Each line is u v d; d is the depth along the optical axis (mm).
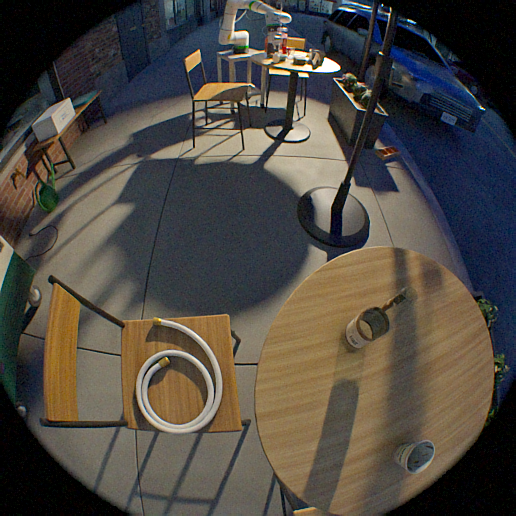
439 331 495
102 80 2349
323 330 505
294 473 351
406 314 521
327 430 398
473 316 510
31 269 1090
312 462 363
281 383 450
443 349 471
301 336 499
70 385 423
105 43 2054
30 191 1586
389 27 547
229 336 771
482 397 386
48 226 1545
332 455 369
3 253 829
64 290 488
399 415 402
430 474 304
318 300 539
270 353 480
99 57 2080
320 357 476
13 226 1399
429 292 549
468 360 448
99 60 2112
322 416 414
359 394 434
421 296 544
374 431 389
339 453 370
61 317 458
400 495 290
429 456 287
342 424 403
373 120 1774
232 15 1333
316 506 304
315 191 1656
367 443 376
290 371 462
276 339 495
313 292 548
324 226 1504
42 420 285
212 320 794
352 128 1889
